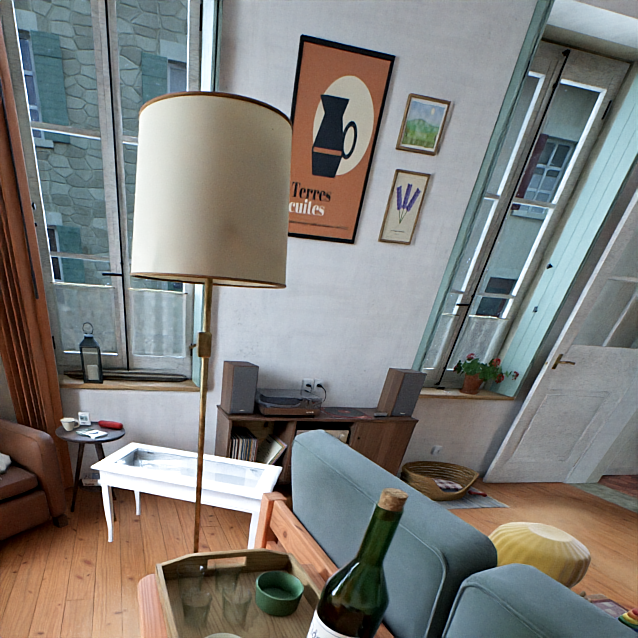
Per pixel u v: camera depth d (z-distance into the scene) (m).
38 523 2.302
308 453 0.888
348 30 1.893
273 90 1.963
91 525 2.519
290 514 1.034
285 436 2.799
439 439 3.422
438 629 0.592
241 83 1.928
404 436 2.875
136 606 1.890
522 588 0.444
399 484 0.674
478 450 3.580
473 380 3.188
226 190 0.744
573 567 1.953
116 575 2.088
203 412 1.152
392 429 2.819
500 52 2.042
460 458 3.594
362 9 1.862
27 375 2.317
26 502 2.178
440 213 2.417
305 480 0.906
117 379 2.766
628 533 2.934
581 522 3.048
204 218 0.763
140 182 0.803
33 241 2.027
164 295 2.628
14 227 1.931
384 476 0.706
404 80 2.034
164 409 2.801
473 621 0.485
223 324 2.549
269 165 0.753
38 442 2.111
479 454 3.610
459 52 2.012
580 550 1.991
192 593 0.714
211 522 2.659
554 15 2.086
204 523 2.641
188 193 0.749
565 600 0.420
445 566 0.526
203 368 1.080
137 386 2.653
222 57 1.865
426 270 2.594
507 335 3.292
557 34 2.219
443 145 2.223
